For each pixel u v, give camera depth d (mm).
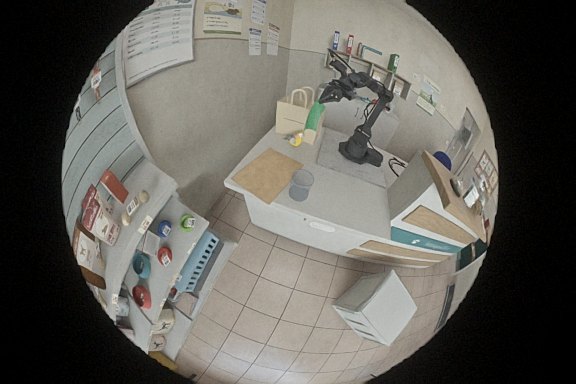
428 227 369
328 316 682
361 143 664
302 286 881
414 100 1101
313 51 1331
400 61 816
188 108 627
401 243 562
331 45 1160
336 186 594
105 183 185
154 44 174
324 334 558
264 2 444
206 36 403
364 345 356
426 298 447
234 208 1316
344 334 523
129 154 350
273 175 606
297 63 1562
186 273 547
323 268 983
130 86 210
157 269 406
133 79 205
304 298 810
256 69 1047
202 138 851
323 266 995
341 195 562
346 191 578
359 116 1541
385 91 408
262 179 587
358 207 525
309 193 560
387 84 1127
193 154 821
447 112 740
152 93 356
